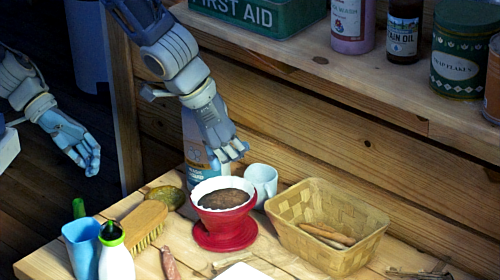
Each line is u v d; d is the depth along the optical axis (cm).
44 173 336.2
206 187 186.7
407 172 176.6
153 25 163.2
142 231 182.4
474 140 163.3
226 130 170.9
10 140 190.2
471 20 140.3
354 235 183.7
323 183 186.7
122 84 223.4
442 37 142.0
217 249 183.0
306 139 191.1
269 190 188.6
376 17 166.6
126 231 182.0
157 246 185.8
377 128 177.1
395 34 152.5
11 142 190.7
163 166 228.1
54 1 450.3
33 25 430.6
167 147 224.2
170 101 215.8
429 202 176.0
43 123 191.5
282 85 189.4
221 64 199.0
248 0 163.6
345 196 183.3
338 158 187.3
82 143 194.6
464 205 170.7
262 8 162.2
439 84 145.9
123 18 213.1
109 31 218.3
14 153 192.4
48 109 190.8
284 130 194.4
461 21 140.1
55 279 179.0
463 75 143.0
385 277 176.7
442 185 172.3
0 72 190.4
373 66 154.9
